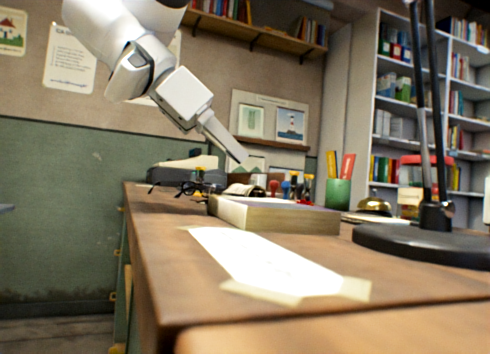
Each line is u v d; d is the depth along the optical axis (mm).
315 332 120
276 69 2643
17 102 1954
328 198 899
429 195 340
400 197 642
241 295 150
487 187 561
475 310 160
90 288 2105
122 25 444
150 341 132
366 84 2331
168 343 118
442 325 137
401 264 250
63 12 445
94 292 2114
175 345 111
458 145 2675
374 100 2359
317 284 177
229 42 2487
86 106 2102
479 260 251
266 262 218
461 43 2671
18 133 1956
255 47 2572
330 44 2773
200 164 1819
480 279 223
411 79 2679
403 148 2697
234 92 2488
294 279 183
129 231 423
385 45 2334
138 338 426
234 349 102
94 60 2120
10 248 1937
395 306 160
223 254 231
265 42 2534
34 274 1984
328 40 2807
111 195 2159
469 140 3076
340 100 2569
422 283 199
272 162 2611
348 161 931
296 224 369
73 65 2072
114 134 2168
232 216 397
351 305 151
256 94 2560
